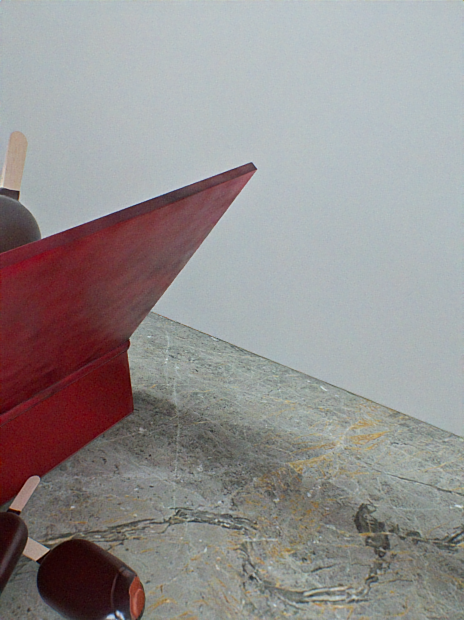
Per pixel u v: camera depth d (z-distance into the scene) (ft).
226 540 1.375
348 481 1.543
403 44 1.278
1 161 2.402
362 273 1.628
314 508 1.463
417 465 1.599
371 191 1.492
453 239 1.425
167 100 1.739
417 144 1.365
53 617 1.203
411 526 1.421
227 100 1.615
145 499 1.477
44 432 1.457
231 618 1.209
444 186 1.375
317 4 1.346
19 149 0.991
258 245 1.802
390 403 1.796
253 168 0.998
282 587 1.272
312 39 1.392
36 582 1.271
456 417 1.675
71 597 1.168
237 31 1.497
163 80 1.712
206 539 1.376
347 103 1.417
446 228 1.422
